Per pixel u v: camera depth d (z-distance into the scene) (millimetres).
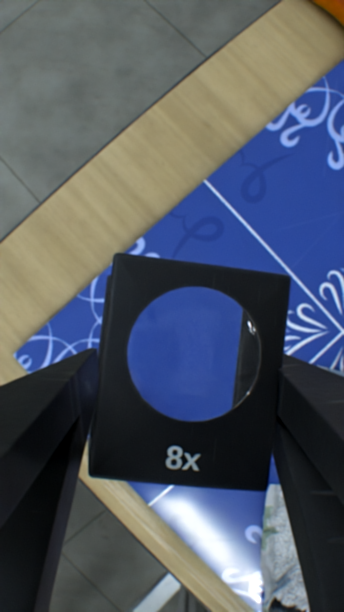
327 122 408
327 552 104
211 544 399
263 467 122
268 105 414
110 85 1319
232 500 400
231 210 408
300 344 403
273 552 392
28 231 417
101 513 1277
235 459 122
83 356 136
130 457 120
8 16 1338
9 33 1336
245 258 407
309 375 119
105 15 1328
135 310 122
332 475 93
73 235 415
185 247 409
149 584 1265
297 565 388
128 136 417
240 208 408
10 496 87
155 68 1317
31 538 108
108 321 121
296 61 415
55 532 111
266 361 124
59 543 114
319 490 114
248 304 124
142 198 414
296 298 404
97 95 1319
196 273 124
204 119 415
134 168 416
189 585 401
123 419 120
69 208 416
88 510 1278
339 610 96
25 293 415
